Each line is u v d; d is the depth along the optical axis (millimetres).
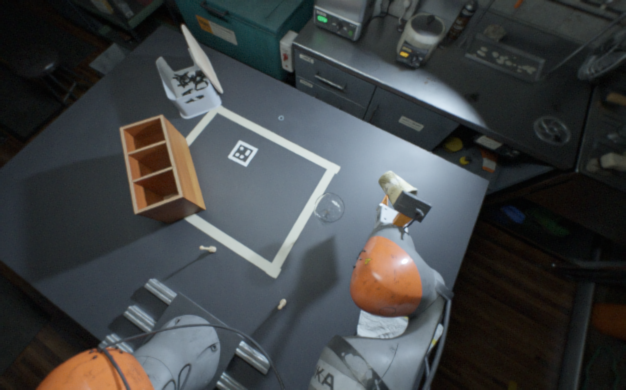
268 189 936
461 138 1435
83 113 1050
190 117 1044
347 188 940
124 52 1891
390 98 1157
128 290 810
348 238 874
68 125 1028
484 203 1478
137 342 759
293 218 897
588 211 1094
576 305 1581
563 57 1112
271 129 1029
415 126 1225
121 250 854
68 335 1520
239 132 1022
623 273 1330
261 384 724
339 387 286
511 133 1001
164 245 861
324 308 795
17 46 2341
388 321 782
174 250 855
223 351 721
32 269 830
